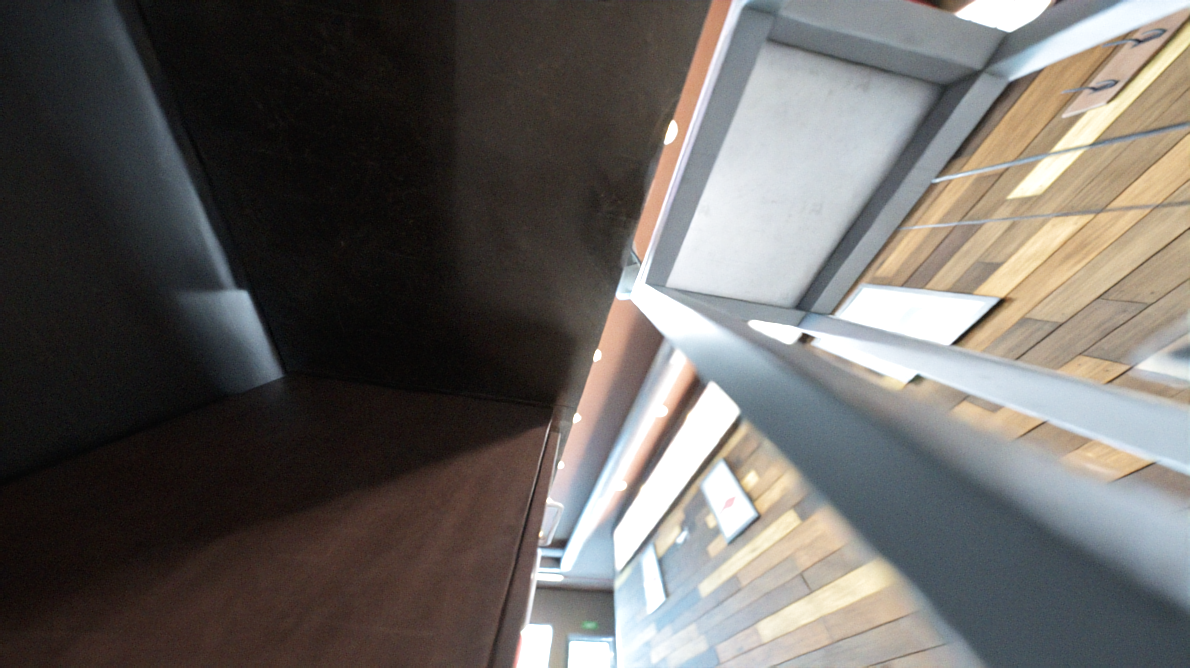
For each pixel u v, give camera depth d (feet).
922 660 3.397
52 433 0.918
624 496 14.626
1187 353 0.211
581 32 0.884
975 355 0.808
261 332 1.455
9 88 0.722
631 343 9.603
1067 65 3.499
